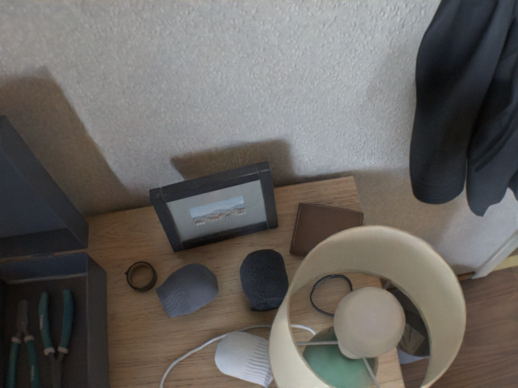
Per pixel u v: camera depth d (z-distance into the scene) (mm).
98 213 844
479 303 1578
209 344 692
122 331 709
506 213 1134
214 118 651
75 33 480
